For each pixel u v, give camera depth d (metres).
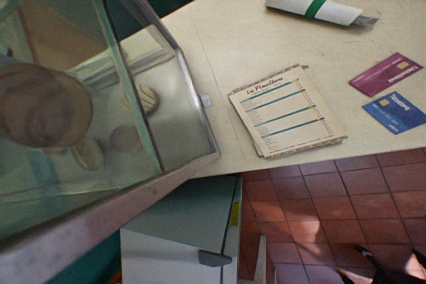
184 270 0.443
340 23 0.232
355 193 0.990
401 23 0.218
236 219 0.580
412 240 0.920
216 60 0.305
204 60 0.313
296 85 0.254
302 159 0.270
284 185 1.120
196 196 0.793
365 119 0.239
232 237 0.467
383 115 0.231
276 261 1.179
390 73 0.225
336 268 1.056
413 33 0.215
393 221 0.941
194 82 0.318
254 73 0.285
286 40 0.264
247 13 0.281
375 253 0.981
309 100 0.250
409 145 0.225
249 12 0.280
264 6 0.271
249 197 1.207
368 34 0.230
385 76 0.227
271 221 1.168
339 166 1.007
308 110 0.252
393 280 0.753
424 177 0.883
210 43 0.306
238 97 0.284
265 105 0.273
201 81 0.318
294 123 0.260
